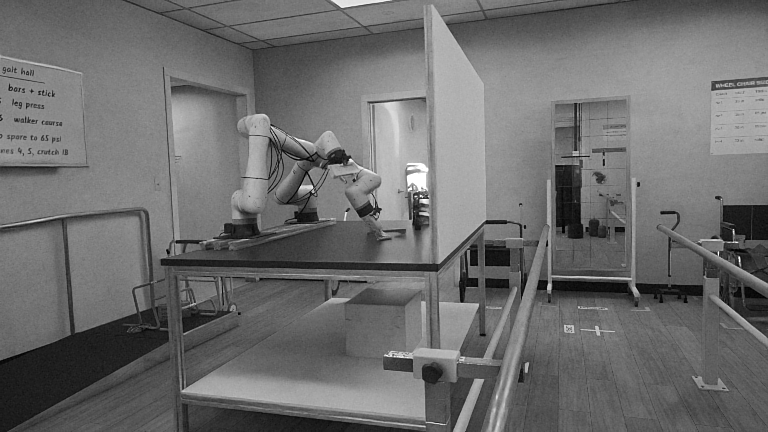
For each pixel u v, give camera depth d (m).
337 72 5.846
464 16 5.140
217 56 5.549
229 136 6.377
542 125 5.173
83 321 3.971
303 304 5.016
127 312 4.373
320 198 6.038
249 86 6.115
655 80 4.817
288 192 3.426
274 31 5.438
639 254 4.977
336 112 5.888
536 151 5.212
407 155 7.716
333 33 5.591
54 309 3.745
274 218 6.260
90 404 2.892
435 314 2.055
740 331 3.771
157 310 4.461
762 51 4.529
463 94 2.731
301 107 6.026
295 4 4.617
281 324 4.352
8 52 3.448
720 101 4.657
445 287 5.552
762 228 4.402
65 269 3.831
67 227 3.849
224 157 6.425
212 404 2.398
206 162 6.518
